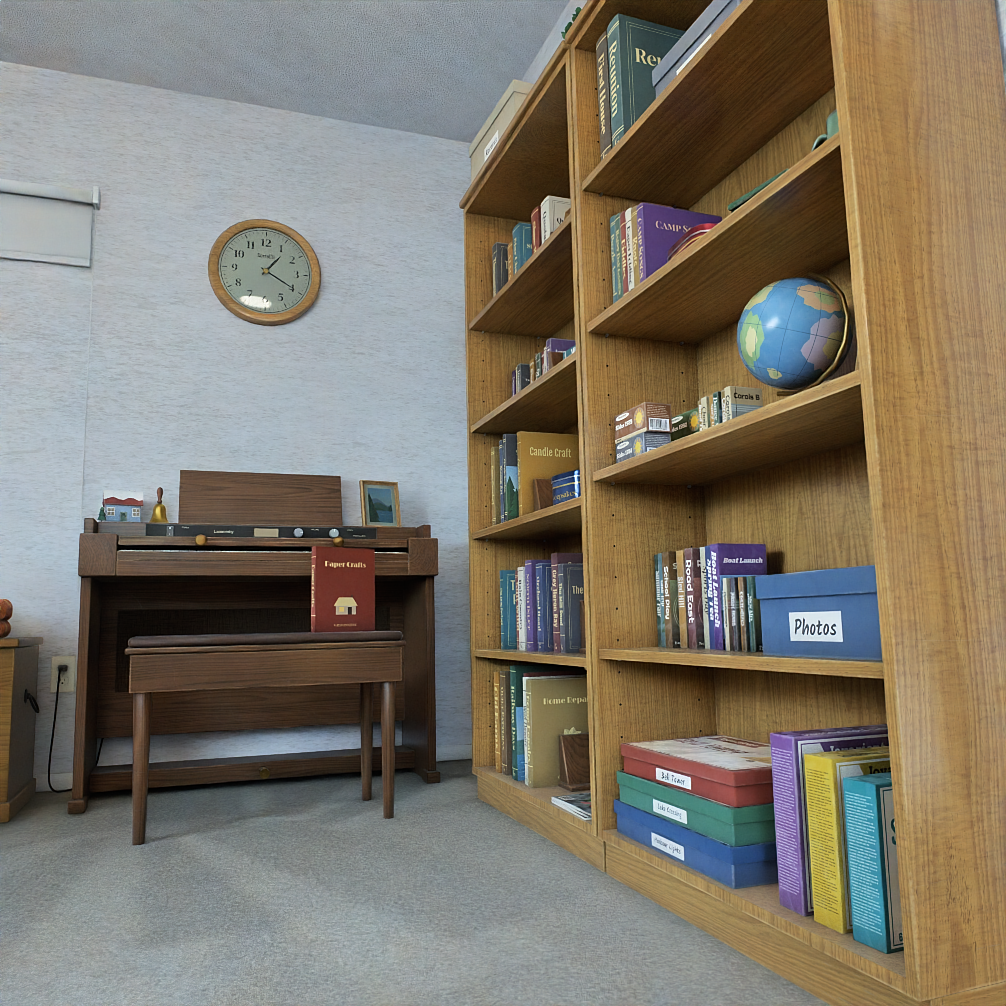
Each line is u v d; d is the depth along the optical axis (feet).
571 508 6.098
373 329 10.543
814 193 4.001
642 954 4.141
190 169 10.026
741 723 5.564
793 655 3.977
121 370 9.463
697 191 6.070
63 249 9.367
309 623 9.591
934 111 3.696
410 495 10.422
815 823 3.732
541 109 6.916
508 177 7.974
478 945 4.306
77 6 8.652
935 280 3.556
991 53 3.883
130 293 9.606
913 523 3.335
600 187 5.987
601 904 4.888
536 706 6.952
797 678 5.061
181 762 8.818
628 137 5.388
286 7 8.758
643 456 5.106
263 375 10.000
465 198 8.494
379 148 10.896
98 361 9.393
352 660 7.174
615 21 5.699
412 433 10.537
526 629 7.544
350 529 9.253
